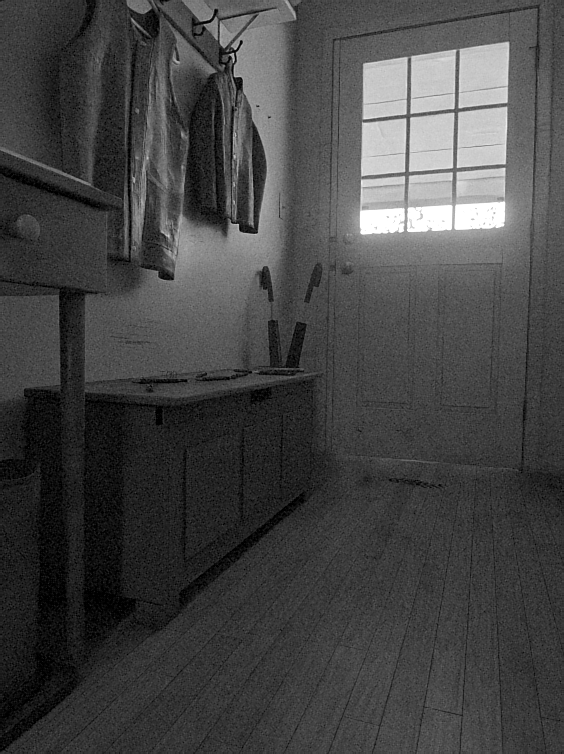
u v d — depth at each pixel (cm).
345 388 268.4
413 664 95.4
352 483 219.4
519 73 234.0
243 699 85.2
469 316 246.9
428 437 255.6
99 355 138.0
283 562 139.4
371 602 118.4
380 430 263.4
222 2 180.3
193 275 181.0
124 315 147.0
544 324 235.9
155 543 105.0
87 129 117.6
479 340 245.9
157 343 162.5
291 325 275.2
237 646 100.3
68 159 114.6
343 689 88.1
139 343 154.0
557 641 103.1
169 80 149.1
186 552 112.1
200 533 117.5
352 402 267.5
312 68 265.9
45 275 77.8
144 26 142.4
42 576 115.6
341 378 268.8
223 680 90.0
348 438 269.1
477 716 81.8
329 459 263.8
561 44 227.7
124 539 107.5
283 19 189.6
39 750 73.2
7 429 111.6
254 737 76.9
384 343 261.0
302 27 266.6
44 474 113.9
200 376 151.2
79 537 91.6
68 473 90.1
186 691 86.9
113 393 105.7
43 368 120.3
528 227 236.1
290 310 273.0
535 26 230.7
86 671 91.5
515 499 199.6
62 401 89.6
